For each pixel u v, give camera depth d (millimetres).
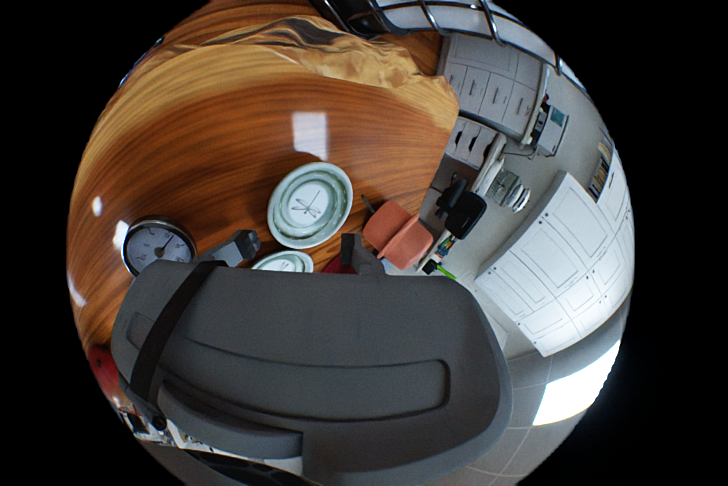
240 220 123
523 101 420
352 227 247
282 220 142
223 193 99
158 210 67
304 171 112
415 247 203
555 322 790
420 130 188
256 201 122
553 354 826
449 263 2188
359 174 180
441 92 152
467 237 1801
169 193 68
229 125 72
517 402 830
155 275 51
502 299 1337
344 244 98
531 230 902
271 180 119
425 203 2115
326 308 54
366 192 211
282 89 75
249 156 95
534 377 887
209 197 93
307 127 107
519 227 1188
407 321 52
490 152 827
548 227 757
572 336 564
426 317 53
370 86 107
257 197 121
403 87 123
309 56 66
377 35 374
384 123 147
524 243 991
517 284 1145
